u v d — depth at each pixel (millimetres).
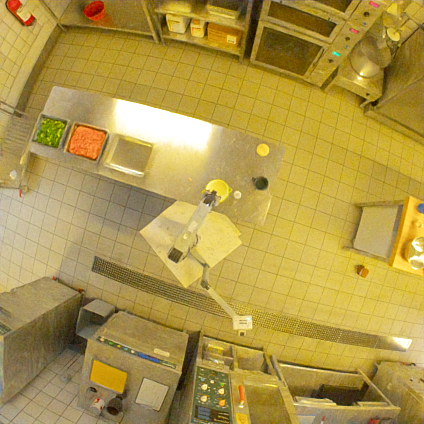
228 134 1717
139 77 2628
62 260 2558
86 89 2624
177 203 1771
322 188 2589
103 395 1643
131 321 2192
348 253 2565
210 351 2368
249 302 2548
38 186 2586
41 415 1363
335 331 2546
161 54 2638
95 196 2583
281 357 2525
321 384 2316
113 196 2583
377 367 2417
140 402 1639
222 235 1764
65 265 2556
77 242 2566
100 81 2627
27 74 2422
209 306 2641
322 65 2125
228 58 2636
